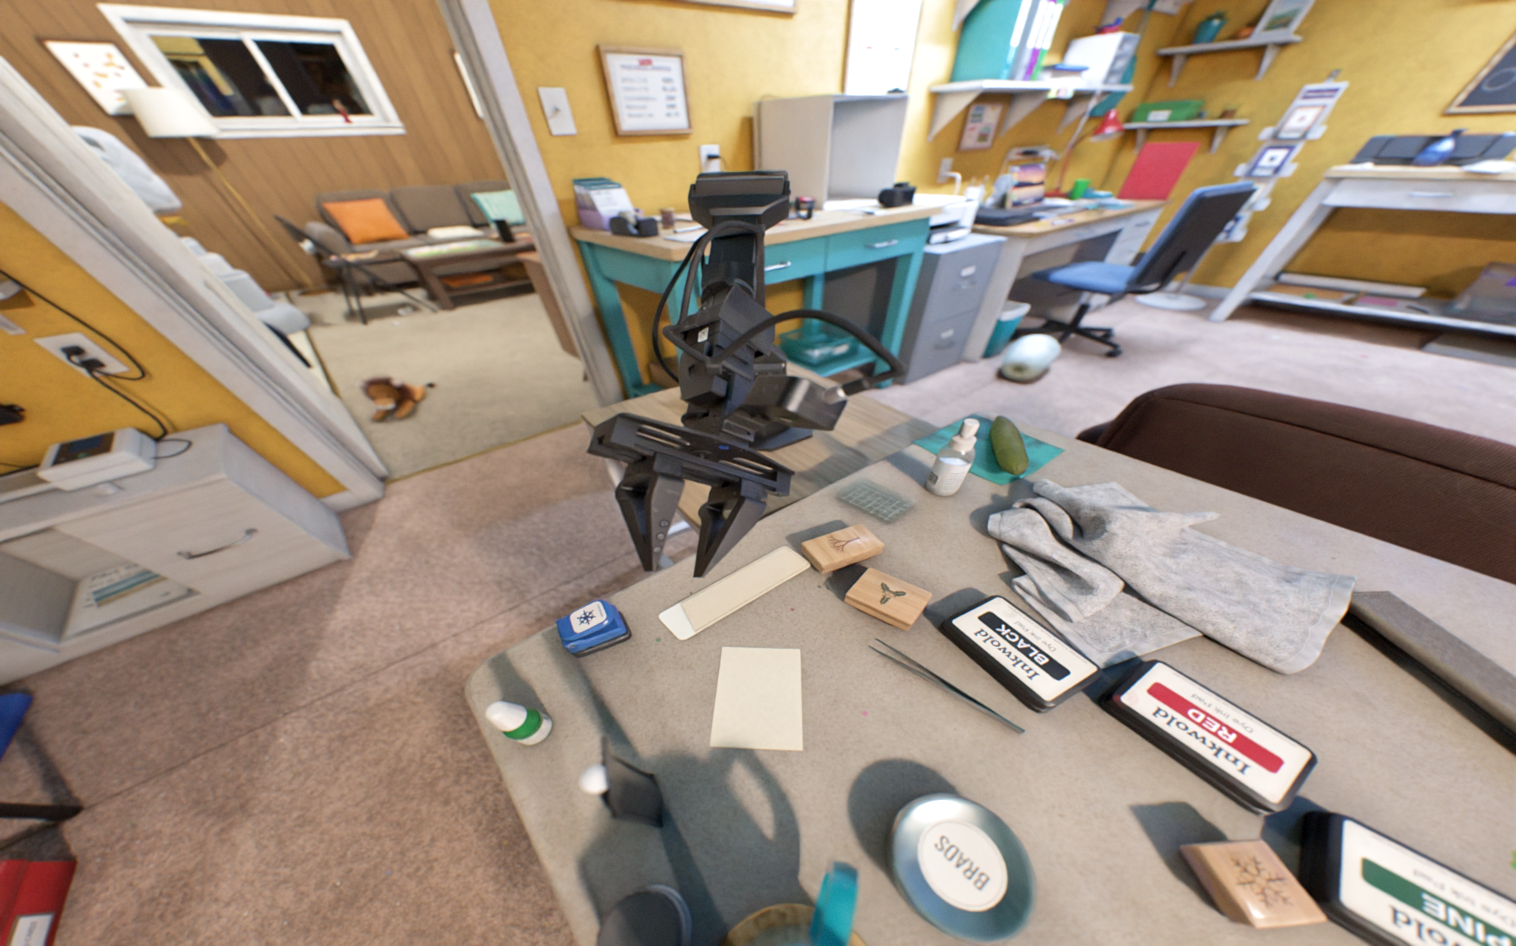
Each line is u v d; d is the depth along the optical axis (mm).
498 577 1310
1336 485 596
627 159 1409
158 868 799
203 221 3568
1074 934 247
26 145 899
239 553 1180
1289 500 647
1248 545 466
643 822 252
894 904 259
